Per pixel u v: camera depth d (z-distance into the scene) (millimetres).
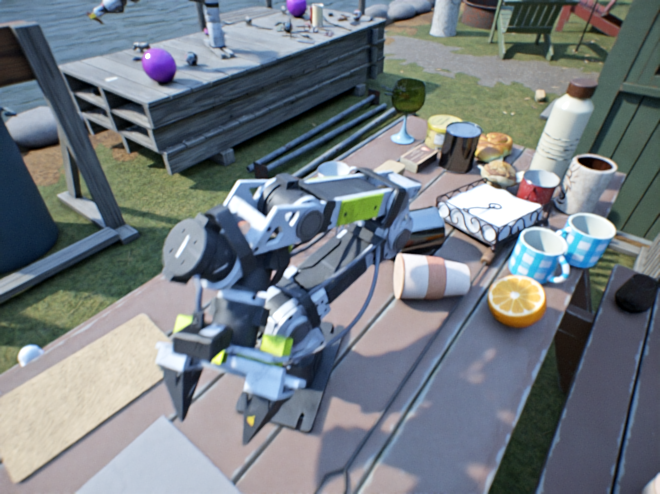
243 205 456
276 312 564
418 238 868
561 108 1043
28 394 669
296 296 565
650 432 941
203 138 2512
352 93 3702
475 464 594
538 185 1018
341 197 516
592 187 988
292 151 2886
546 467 879
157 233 2172
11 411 648
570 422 954
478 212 967
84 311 1764
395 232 639
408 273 772
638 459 897
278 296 581
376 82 3968
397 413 650
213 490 563
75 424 631
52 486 573
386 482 575
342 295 841
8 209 1809
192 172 2655
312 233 485
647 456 902
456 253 944
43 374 696
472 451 608
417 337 762
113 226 2117
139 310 809
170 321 788
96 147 2900
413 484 573
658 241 1899
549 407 1443
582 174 983
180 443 610
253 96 2754
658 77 1776
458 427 634
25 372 706
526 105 3526
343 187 555
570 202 1035
